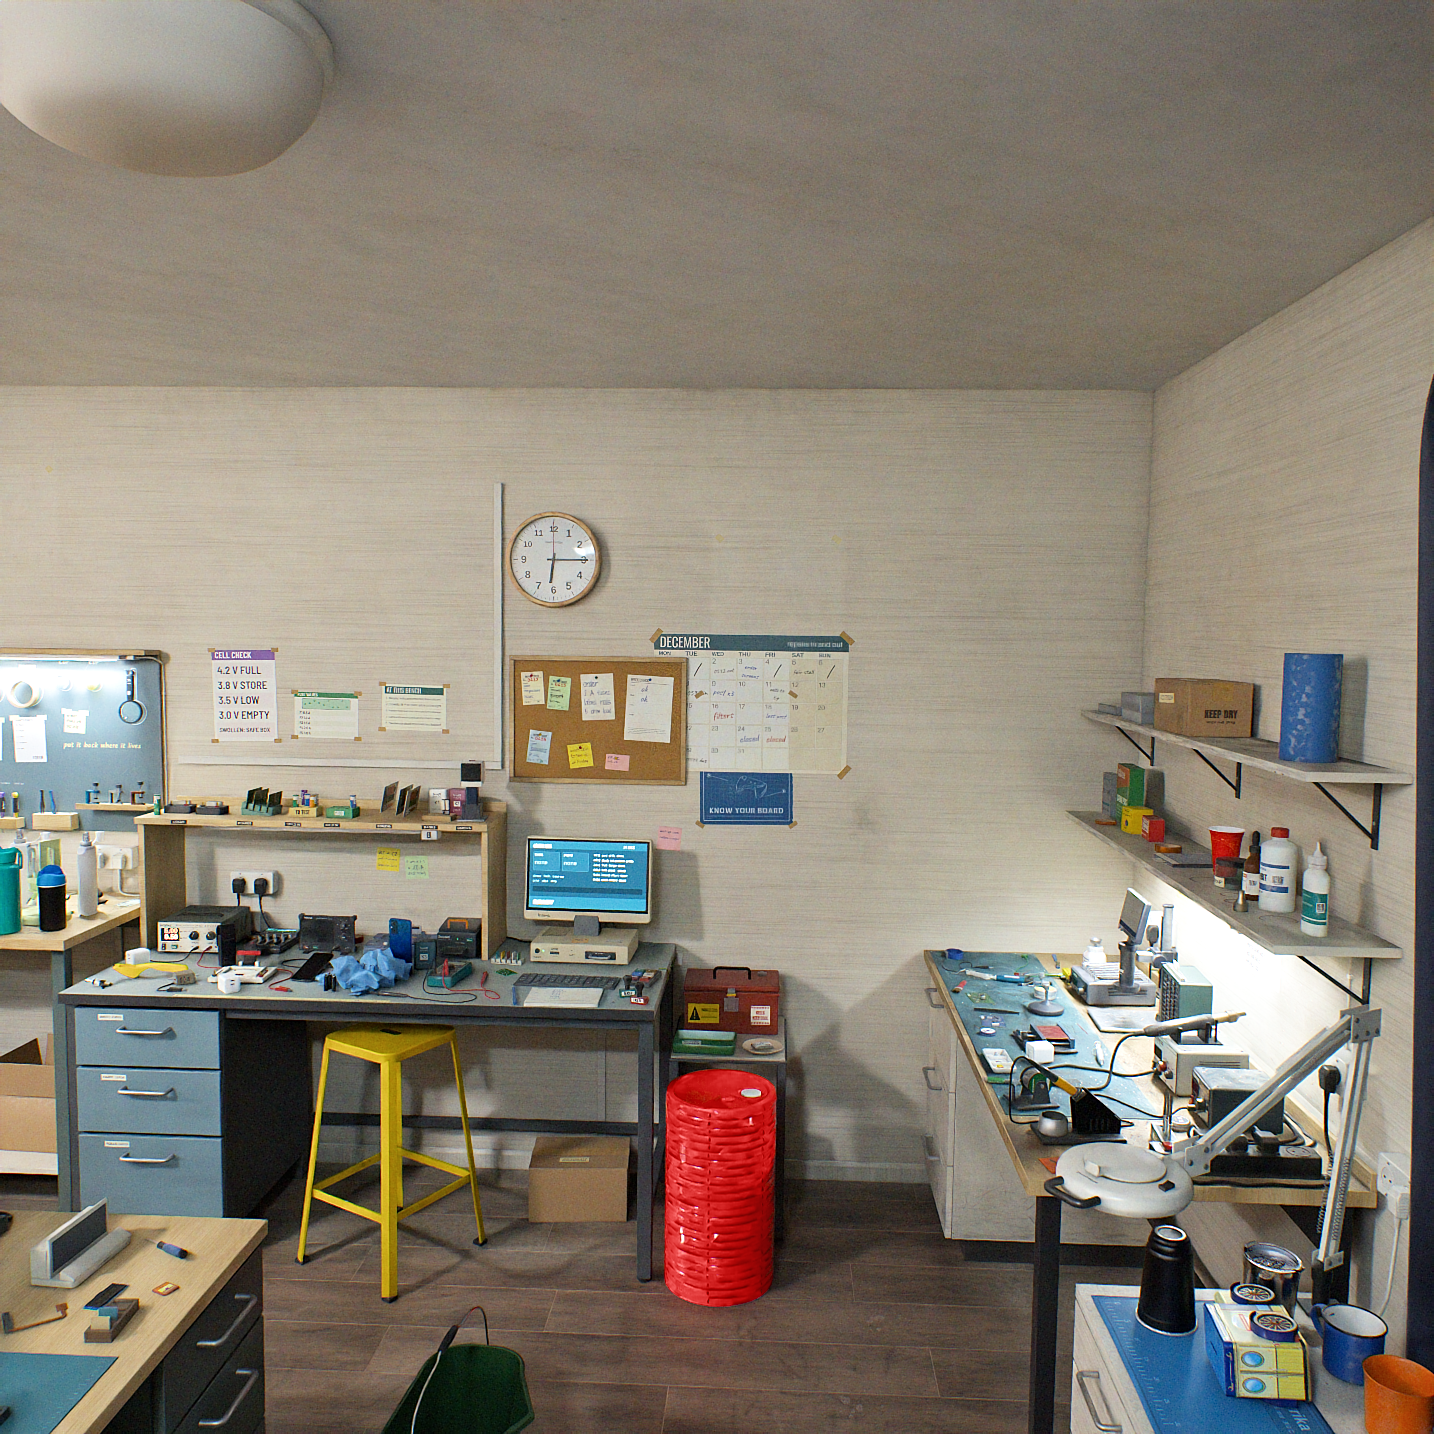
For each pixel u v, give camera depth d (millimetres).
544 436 3777
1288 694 2323
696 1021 3684
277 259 2461
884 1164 3903
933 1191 3660
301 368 3526
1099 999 3268
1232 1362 1702
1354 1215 2331
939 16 1447
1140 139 1802
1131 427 3688
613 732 3833
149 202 2133
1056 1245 2264
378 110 1735
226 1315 1965
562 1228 3575
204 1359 1890
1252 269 2440
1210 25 1460
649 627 3809
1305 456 2607
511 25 1483
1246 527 2929
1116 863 3797
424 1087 3967
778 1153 3498
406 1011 3222
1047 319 2855
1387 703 2239
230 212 2180
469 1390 2514
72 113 1420
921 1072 3882
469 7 1441
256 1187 3517
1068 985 3463
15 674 3903
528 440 3780
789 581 3776
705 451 3757
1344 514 2422
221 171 1599
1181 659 3384
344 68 1605
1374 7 1413
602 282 2595
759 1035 3677
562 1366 2912
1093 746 3771
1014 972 3274
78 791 3924
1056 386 3640
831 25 1472
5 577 3897
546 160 1915
